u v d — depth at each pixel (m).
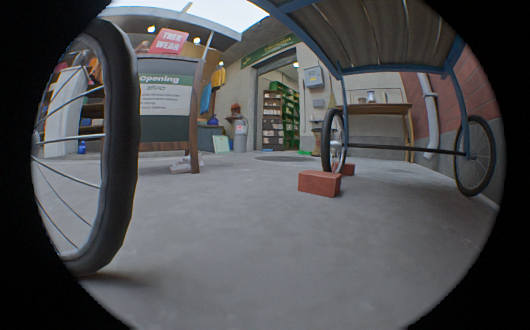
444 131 0.378
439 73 0.159
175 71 0.508
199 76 0.588
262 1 0.131
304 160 1.160
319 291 0.067
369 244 0.120
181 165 0.566
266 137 3.339
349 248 0.123
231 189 0.369
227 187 0.386
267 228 0.185
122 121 0.057
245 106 3.236
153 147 0.439
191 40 1.674
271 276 0.092
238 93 3.409
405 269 0.054
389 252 0.092
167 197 0.266
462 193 0.124
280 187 0.400
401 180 0.402
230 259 0.114
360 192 0.325
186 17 0.973
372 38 0.210
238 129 2.119
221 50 2.268
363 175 0.538
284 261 0.115
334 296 0.057
